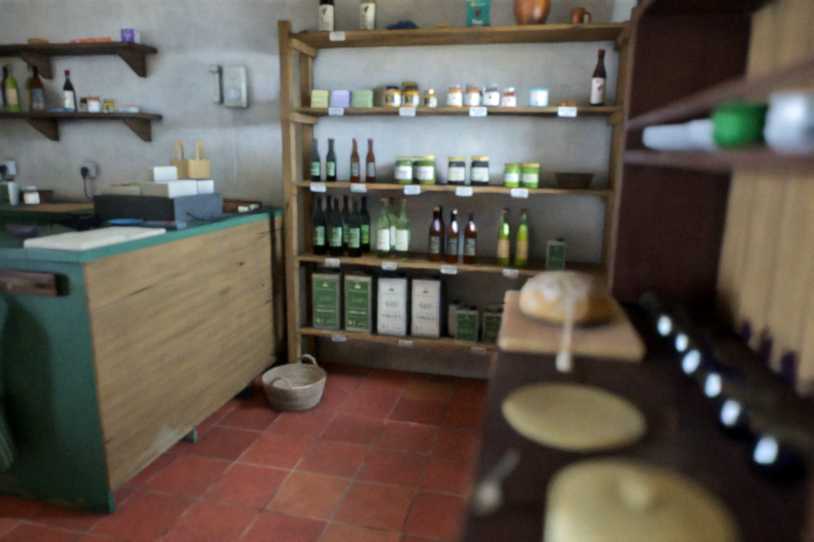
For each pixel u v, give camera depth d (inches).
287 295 113.76
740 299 43.33
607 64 102.94
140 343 77.20
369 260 108.45
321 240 111.65
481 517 21.28
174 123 125.13
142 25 122.04
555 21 103.45
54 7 125.94
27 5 127.41
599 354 38.24
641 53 46.60
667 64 46.33
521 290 115.18
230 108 121.35
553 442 26.77
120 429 74.37
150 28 121.76
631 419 28.87
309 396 104.07
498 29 94.46
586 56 103.46
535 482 23.61
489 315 106.64
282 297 121.13
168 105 124.56
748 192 43.08
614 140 102.99
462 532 20.42
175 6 119.46
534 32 95.27
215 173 125.34
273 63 117.17
